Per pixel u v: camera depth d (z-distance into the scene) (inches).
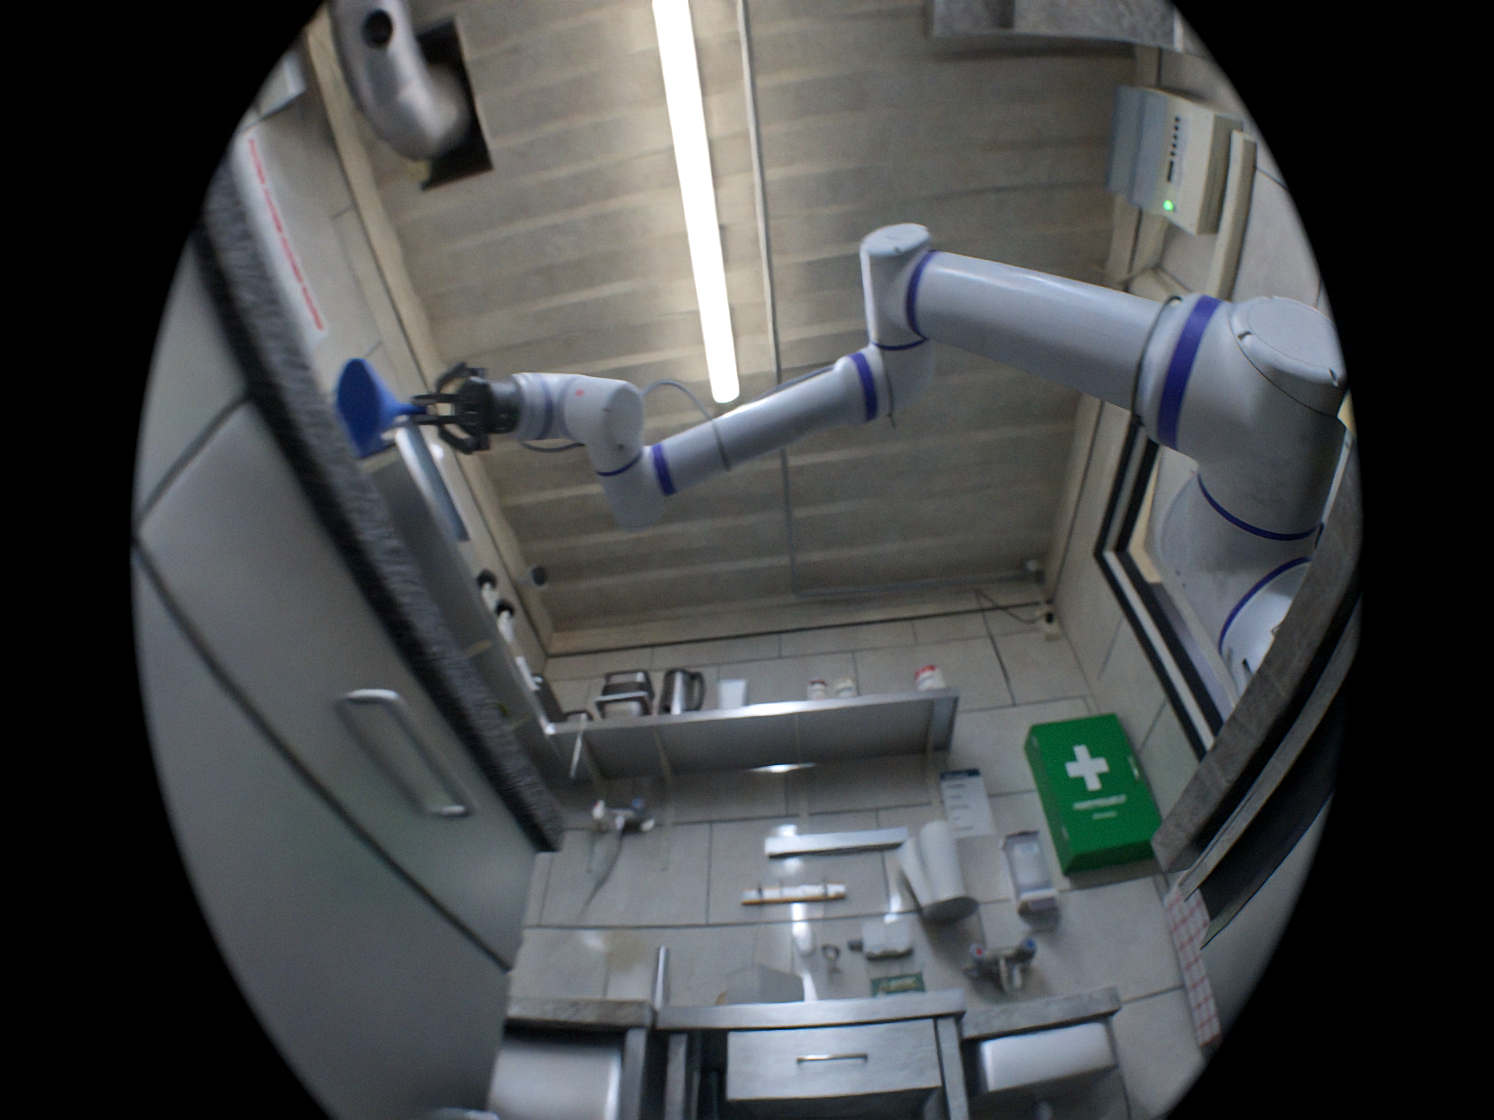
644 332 72.56
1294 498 19.55
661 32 51.52
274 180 45.18
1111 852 61.11
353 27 41.51
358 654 17.33
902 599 97.27
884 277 35.41
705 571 95.26
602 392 35.38
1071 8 44.57
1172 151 44.96
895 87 55.81
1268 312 19.75
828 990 60.75
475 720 22.64
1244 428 20.07
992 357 31.61
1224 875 19.85
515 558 91.92
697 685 91.78
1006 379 74.72
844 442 81.65
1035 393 75.77
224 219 11.64
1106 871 63.47
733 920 67.39
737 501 87.77
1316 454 18.17
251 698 13.07
